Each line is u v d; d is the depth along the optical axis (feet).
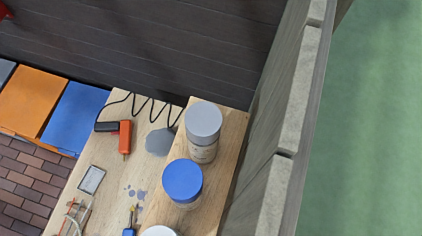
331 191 6.676
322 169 6.868
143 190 3.670
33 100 5.290
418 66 8.015
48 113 5.199
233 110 2.452
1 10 4.030
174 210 2.142
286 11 2.319
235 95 4.366
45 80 5.451
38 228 6.220
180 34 3.440
